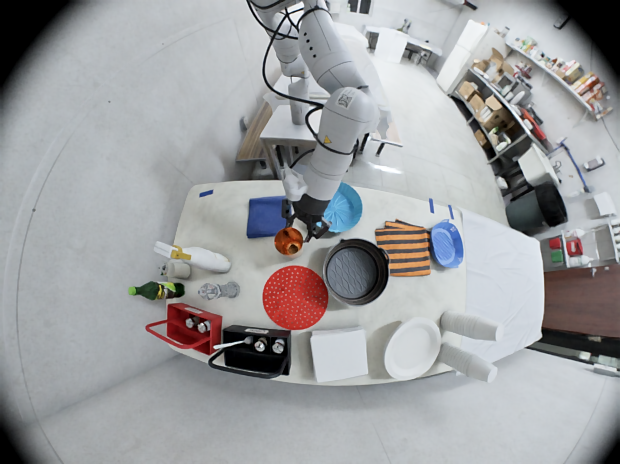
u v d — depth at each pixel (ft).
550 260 2.856
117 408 0.516
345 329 1.495
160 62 0.635
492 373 0.737
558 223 2.089
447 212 1.806
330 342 1.387
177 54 0.741
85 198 0.585
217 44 1.156
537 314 1.497
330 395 1.772
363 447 0.856
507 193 4.351
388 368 1.283
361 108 0.468
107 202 0.835
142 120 0.890
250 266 1.678
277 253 1.701
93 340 0.649
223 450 0.673
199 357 1.495
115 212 0.958
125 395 0.705
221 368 0.943
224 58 1.510
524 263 1.687
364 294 1.621
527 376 0.939
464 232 1.752
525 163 2.927
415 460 0.589
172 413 0.842
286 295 1.634
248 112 3.263
